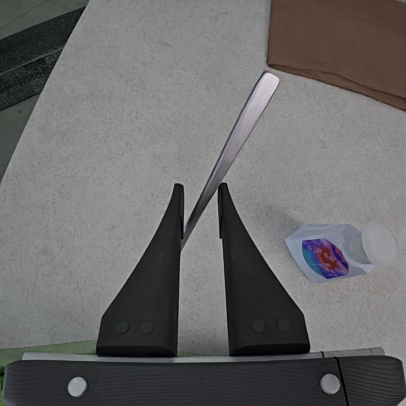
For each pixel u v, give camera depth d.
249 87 0.489
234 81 0.486
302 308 0.442
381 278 0.469
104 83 0.454
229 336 0.118
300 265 0.444
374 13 0.550
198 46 0.488
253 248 0.134
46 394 0.089
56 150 0.428
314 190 0.475
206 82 0.479
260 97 0.142
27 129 0.426
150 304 0.114
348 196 0.483
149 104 0.459
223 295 0.429
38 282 0.396
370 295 0.461
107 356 0.109
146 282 0.121
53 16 1.381
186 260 0.430
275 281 0.122
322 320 0.444
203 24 0.497
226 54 0.493
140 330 0.107
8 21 1.344
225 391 0.090
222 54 0.492
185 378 0.093
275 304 0.114
